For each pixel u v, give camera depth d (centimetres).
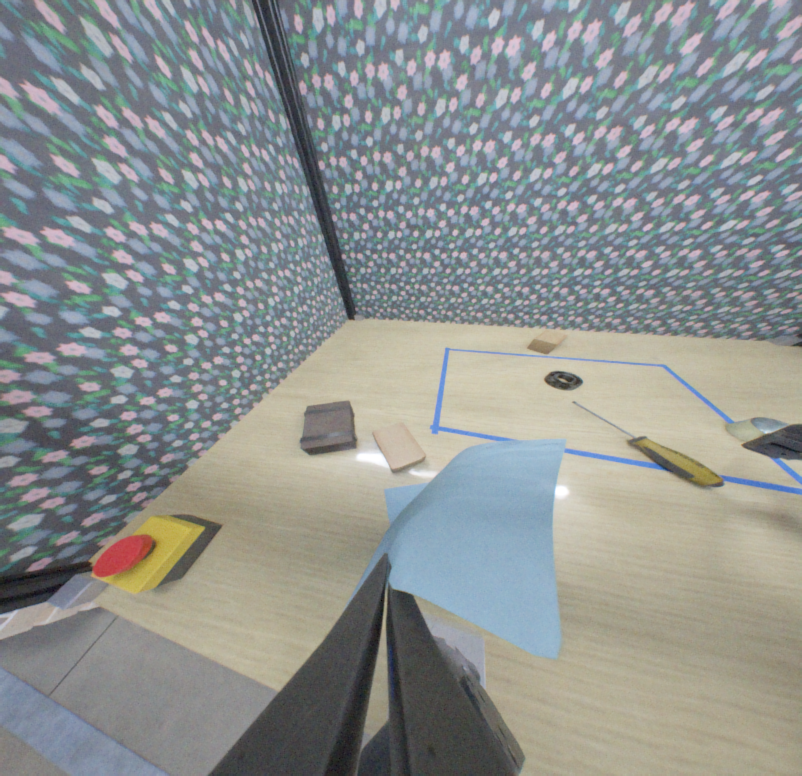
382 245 55.0
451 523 7.9
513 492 9.5
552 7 26.2
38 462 20.4
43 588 21.1
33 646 61.6
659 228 41.6
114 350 23.6
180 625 20.9
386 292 67.3
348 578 23.1
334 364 56.1
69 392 21.2
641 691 17.1
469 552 6.3
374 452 35.1
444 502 9.7
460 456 22.1
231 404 39.2
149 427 28.1
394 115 36.1
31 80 16.3
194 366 31.7
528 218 44.3
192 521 26.0
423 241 52.2
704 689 17.0
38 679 57.1
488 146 36.9
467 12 27.5
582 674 17.8
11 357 17.9
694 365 49.6
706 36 25.9
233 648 19.6
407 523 8.7
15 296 17.5
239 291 35.9
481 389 46.1
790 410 38.3
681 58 27.3
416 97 34.0
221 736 49.7
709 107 29.8
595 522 26.2
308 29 30.8
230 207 31.7
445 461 33.3
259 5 28.8
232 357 37.3
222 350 35.3
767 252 41.4
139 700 53.9
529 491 9.3
